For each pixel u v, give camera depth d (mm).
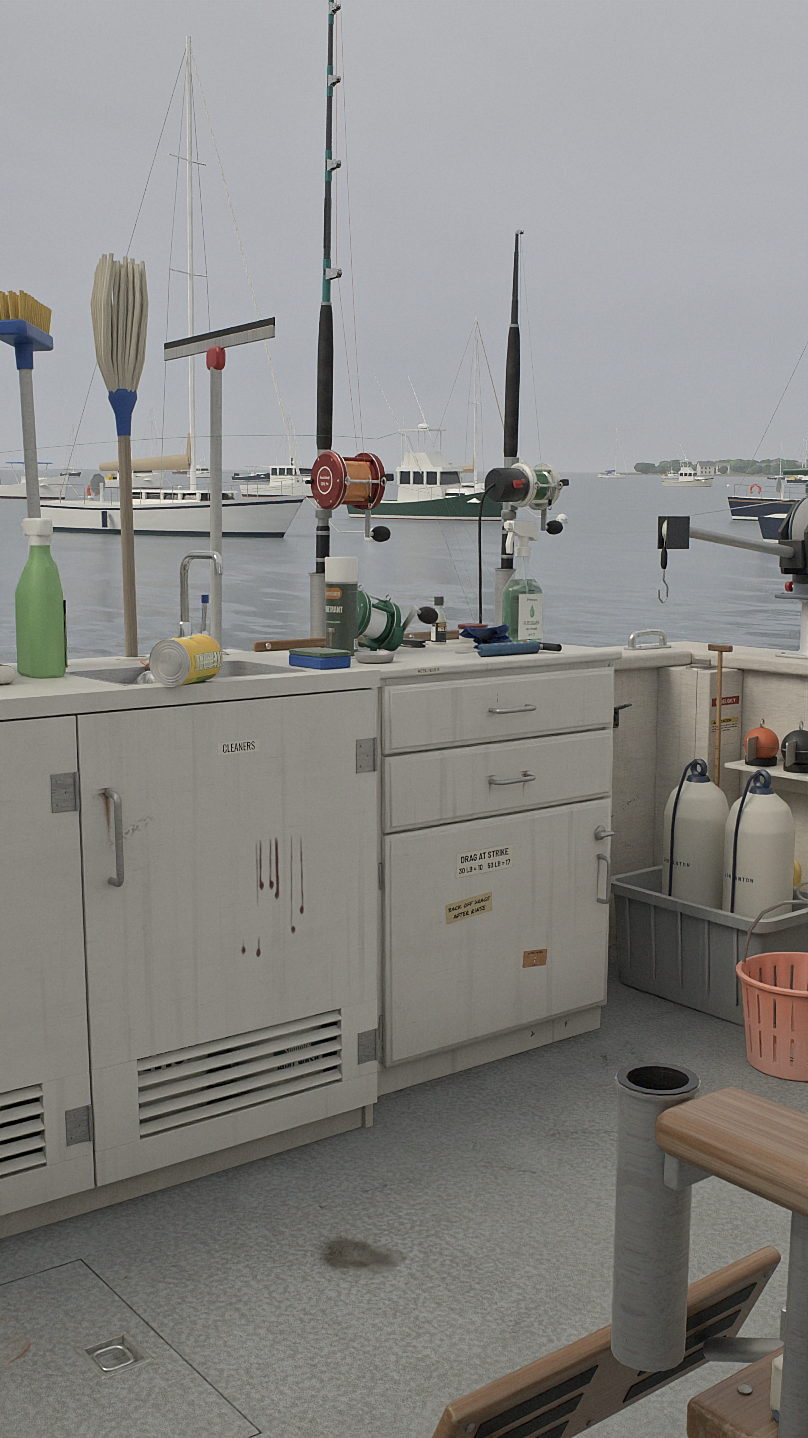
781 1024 2784
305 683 2373
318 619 3110
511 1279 2064
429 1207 2287
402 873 2660
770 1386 981
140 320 2599
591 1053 2962
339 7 2893
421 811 2672
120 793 2182
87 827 2154
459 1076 2839
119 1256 2124
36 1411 1738
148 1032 2261
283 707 2351
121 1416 1732
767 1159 810
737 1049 2980
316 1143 2527
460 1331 1927
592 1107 2685
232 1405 1762
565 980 2970
